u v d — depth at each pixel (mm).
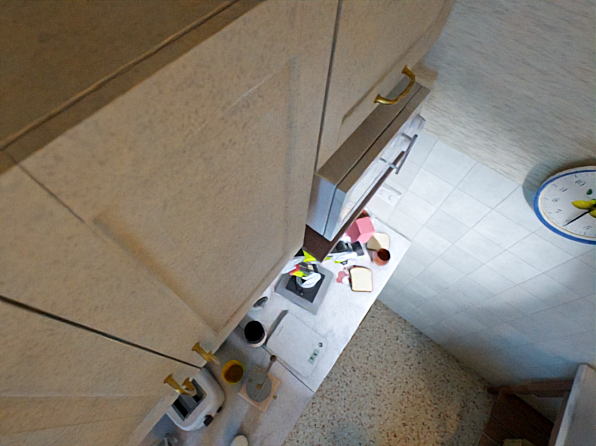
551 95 803
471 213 1232
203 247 423
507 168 1012
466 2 784
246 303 774
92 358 352
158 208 302
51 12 243
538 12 712
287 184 563
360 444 1942
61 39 229
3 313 226
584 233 966
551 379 1652
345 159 777
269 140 407
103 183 234
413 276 1823
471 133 1008
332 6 350
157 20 243
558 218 986
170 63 224
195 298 510
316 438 1949
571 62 735
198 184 334
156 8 250
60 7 247
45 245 223
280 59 327
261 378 1126
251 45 280
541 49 753
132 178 254
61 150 195
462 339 1964
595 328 1231
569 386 1493
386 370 2140
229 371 1275
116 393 454
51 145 188
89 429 450
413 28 635
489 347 1825
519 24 748
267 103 359
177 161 296
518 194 1049
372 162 780
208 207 376
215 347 764
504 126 929
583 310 1208
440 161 1157
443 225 1377
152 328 432
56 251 233
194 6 253
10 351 250
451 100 976
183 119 263
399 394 2076
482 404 2065
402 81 917
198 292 502
